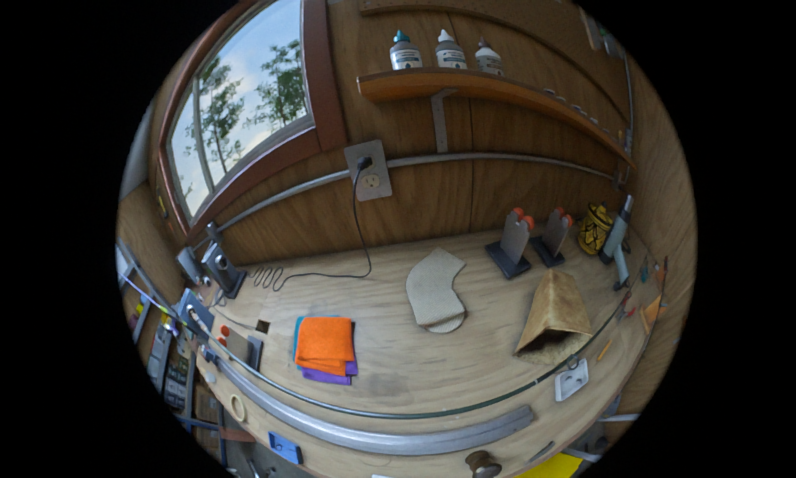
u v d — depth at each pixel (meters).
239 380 0.120
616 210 0.386
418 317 0.271
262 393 0.127
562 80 0.114
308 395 0.170
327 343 0.245
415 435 0.114
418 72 0.125
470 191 0.375
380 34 0.121
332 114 0.234
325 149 0.280
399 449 0.085
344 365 0.221
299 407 0.141
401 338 0.268
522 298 0.276
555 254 0.306
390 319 0.300
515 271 0.316
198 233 0.339
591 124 0.105
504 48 0.116
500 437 0.071
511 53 0.121
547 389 0.113
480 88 0.139
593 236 0.252
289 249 0.464
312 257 0.475
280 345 0.251
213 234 0.330
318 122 0.239
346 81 0.198
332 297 0.354
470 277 0.345
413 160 0.305
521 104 0.194
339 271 0.415
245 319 0.294
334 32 0.093
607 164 0.236
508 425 0.083
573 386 0.079
